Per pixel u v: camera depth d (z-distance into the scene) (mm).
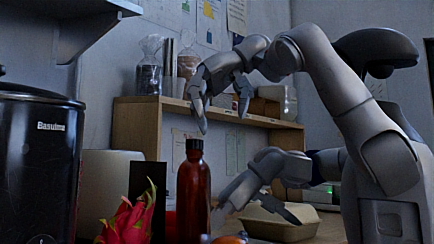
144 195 914
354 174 811
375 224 786
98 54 1579
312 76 802
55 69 1416
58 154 683
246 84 936
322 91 788
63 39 1428
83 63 1519
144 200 893
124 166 1127
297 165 975
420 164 781
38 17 1391
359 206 808
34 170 648
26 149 645
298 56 802
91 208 1087
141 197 892
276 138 2485
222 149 2131
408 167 747
